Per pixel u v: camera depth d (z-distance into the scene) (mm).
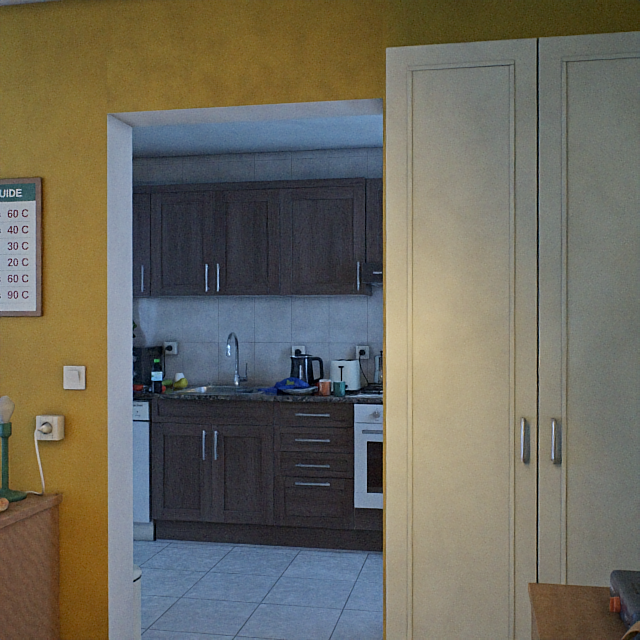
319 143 4946
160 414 4755
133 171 5393
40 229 2725
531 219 1966
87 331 2707
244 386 5198
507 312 1979
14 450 2763
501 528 1984
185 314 5326
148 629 3443
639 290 1918
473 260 1994
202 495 4699
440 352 2011
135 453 4787
